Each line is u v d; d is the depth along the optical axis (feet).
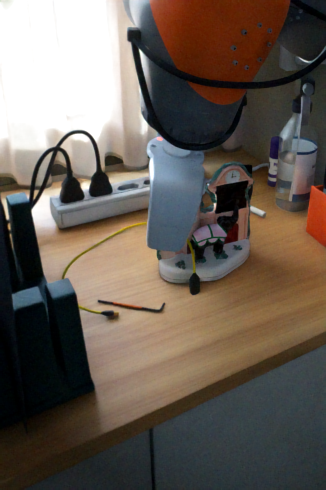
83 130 2.754
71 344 1.826
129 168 3.132
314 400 2.499
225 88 1.658
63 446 1.715
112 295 2.370
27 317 1.721
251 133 3.971
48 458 1.675
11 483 1.621
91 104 2.811
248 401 2.191
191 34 1.515
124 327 2.204
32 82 2.593
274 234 2.922
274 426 2.388
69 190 2.766
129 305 2.305
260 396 2.227
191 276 2.245
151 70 1.654
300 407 2.452
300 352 2.241
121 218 2.930
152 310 2.298
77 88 2.752
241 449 2.309
